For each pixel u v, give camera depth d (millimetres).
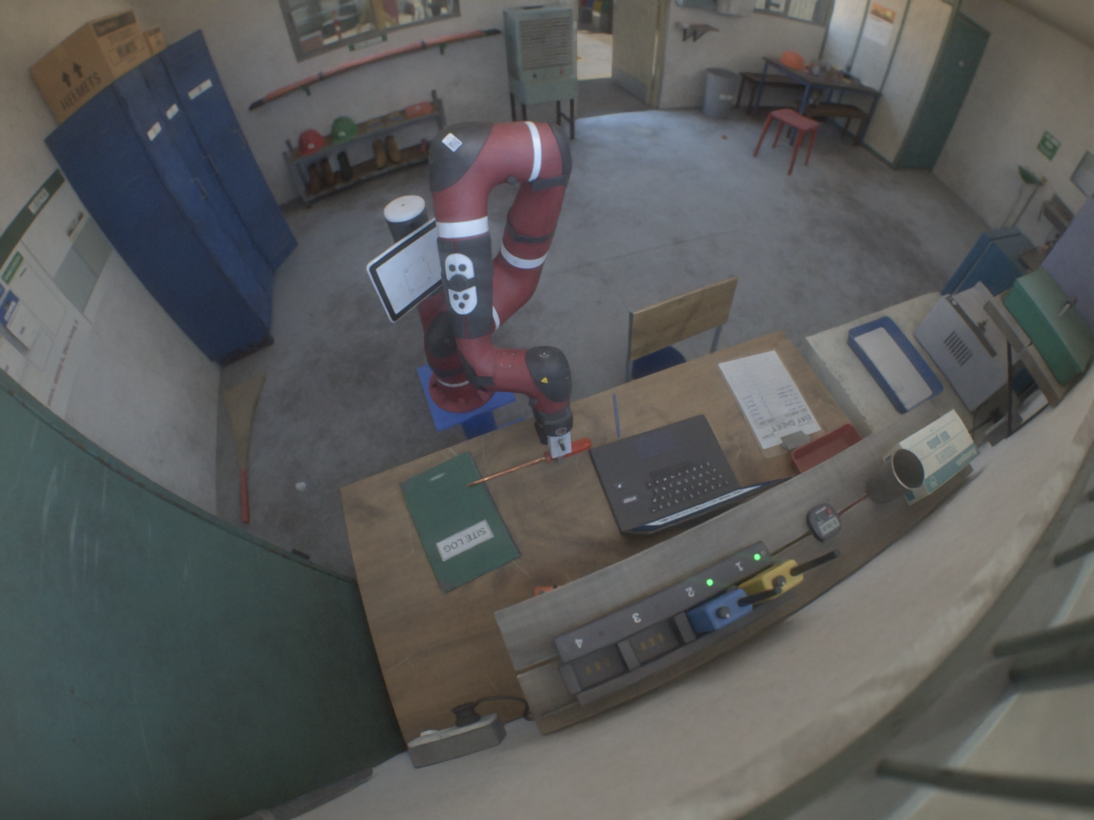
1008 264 1055
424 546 988
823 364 1211
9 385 198
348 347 2268
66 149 769
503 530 1004
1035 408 735
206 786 282
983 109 2401
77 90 662
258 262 2244
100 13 707
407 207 731
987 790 78
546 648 587
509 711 831
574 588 627
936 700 168
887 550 612
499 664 880
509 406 2061
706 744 256
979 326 1033
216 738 346
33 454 224
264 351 2292
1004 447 651
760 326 2277
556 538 1013
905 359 1202
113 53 692
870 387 1160
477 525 1011
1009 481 388
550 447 970
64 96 633
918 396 1134
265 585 623
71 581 237
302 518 1810
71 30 568
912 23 2075
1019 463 421
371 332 2312
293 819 323
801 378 1212
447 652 892
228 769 333
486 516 1021
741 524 664
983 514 362
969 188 3149
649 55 3272
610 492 1044
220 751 339
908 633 233
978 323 1037
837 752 190
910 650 214
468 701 841
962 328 1042
